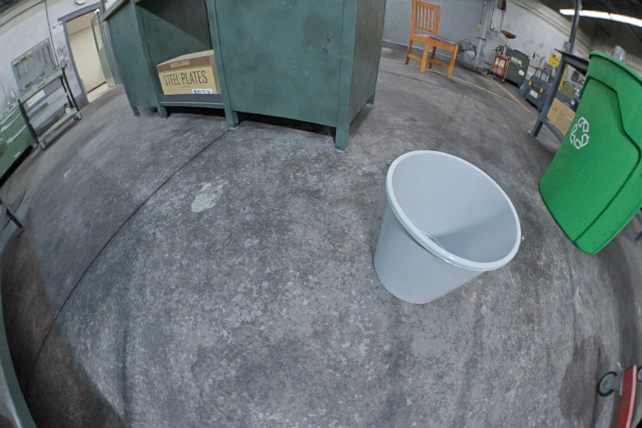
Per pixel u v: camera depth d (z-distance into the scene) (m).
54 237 0.515
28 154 1.511
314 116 0.761
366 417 0.284
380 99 1.258
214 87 0.847
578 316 0.304
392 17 4.527
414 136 0.940
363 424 0.274
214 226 0.586
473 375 0.307
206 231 0.574
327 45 0.549
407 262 0.340
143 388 0.279
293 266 0.510
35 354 0.192
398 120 1.050
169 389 0.294
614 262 0.370
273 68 0.674
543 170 0.860
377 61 0.925
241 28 0.584
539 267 0.461
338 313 0.435
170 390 0.293
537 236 0.544
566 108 1.397
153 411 0.248
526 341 0.323
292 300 0.454
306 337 0.400
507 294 0.424
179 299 0.438
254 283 0.479
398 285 0.407
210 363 0.349
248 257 0.524
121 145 0.974
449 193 0.458
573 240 0.492
